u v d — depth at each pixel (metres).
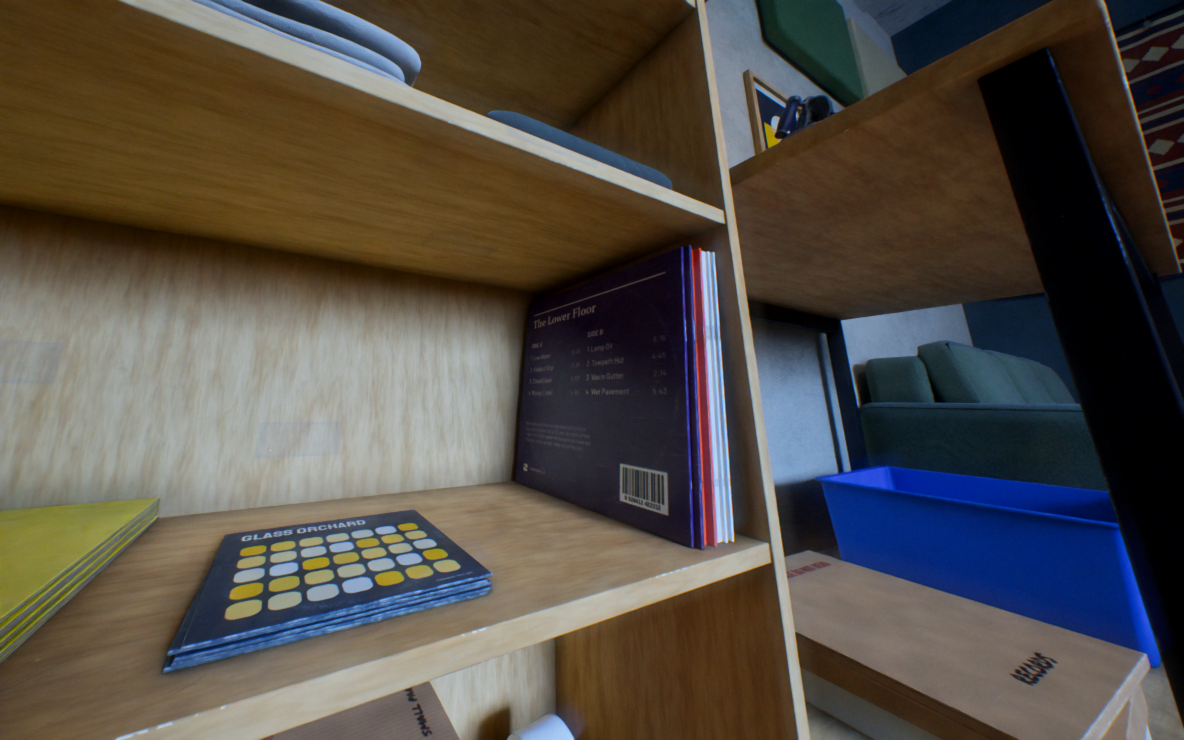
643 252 0.522
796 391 1.170
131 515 0.350
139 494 0.419
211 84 0.248
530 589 0.270
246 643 0.199
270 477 0.477
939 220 0.568
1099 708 0.354
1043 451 0.932
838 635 0.461
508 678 0.570
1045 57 0.291
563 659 0.593
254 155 0.321
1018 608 0.640
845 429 1.188
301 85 0.249
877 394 1.310
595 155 0.381
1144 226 0.580
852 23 2.017
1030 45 0.290
